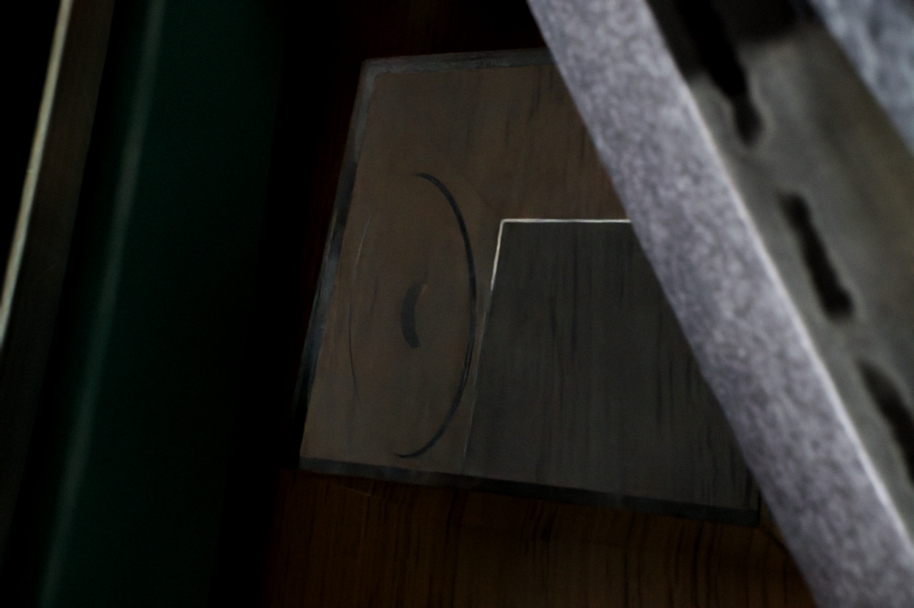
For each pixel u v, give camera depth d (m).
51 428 0.189
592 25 0.072
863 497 0.063
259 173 0.244
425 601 0.232
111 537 0.192
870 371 0.060
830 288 0.061
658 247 0.080
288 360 0.266
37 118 0.192
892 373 0.060
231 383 0.229
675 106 0.064
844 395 0.060
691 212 0.069
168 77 0.215
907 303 0.060
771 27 0.061
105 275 0.196
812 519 0.074
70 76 0.199
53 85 0.195
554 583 0.222
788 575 0.206
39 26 0.200
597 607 0.217
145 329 0.203
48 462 0.187
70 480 0.185
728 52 0.061
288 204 0.261
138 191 0.204
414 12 0.286
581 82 0.080
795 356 0.063
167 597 0.206
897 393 0.060
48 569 0.180
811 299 0.061
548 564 0.224
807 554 0.078
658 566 0.215
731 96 0.061
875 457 0.060
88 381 0.190
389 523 0.241
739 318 0.069
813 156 0.061
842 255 0.061
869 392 0.060
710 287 0.072
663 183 0.072
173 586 0.208
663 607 0.213
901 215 0.060
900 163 0.060
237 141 0.237
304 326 0.267
